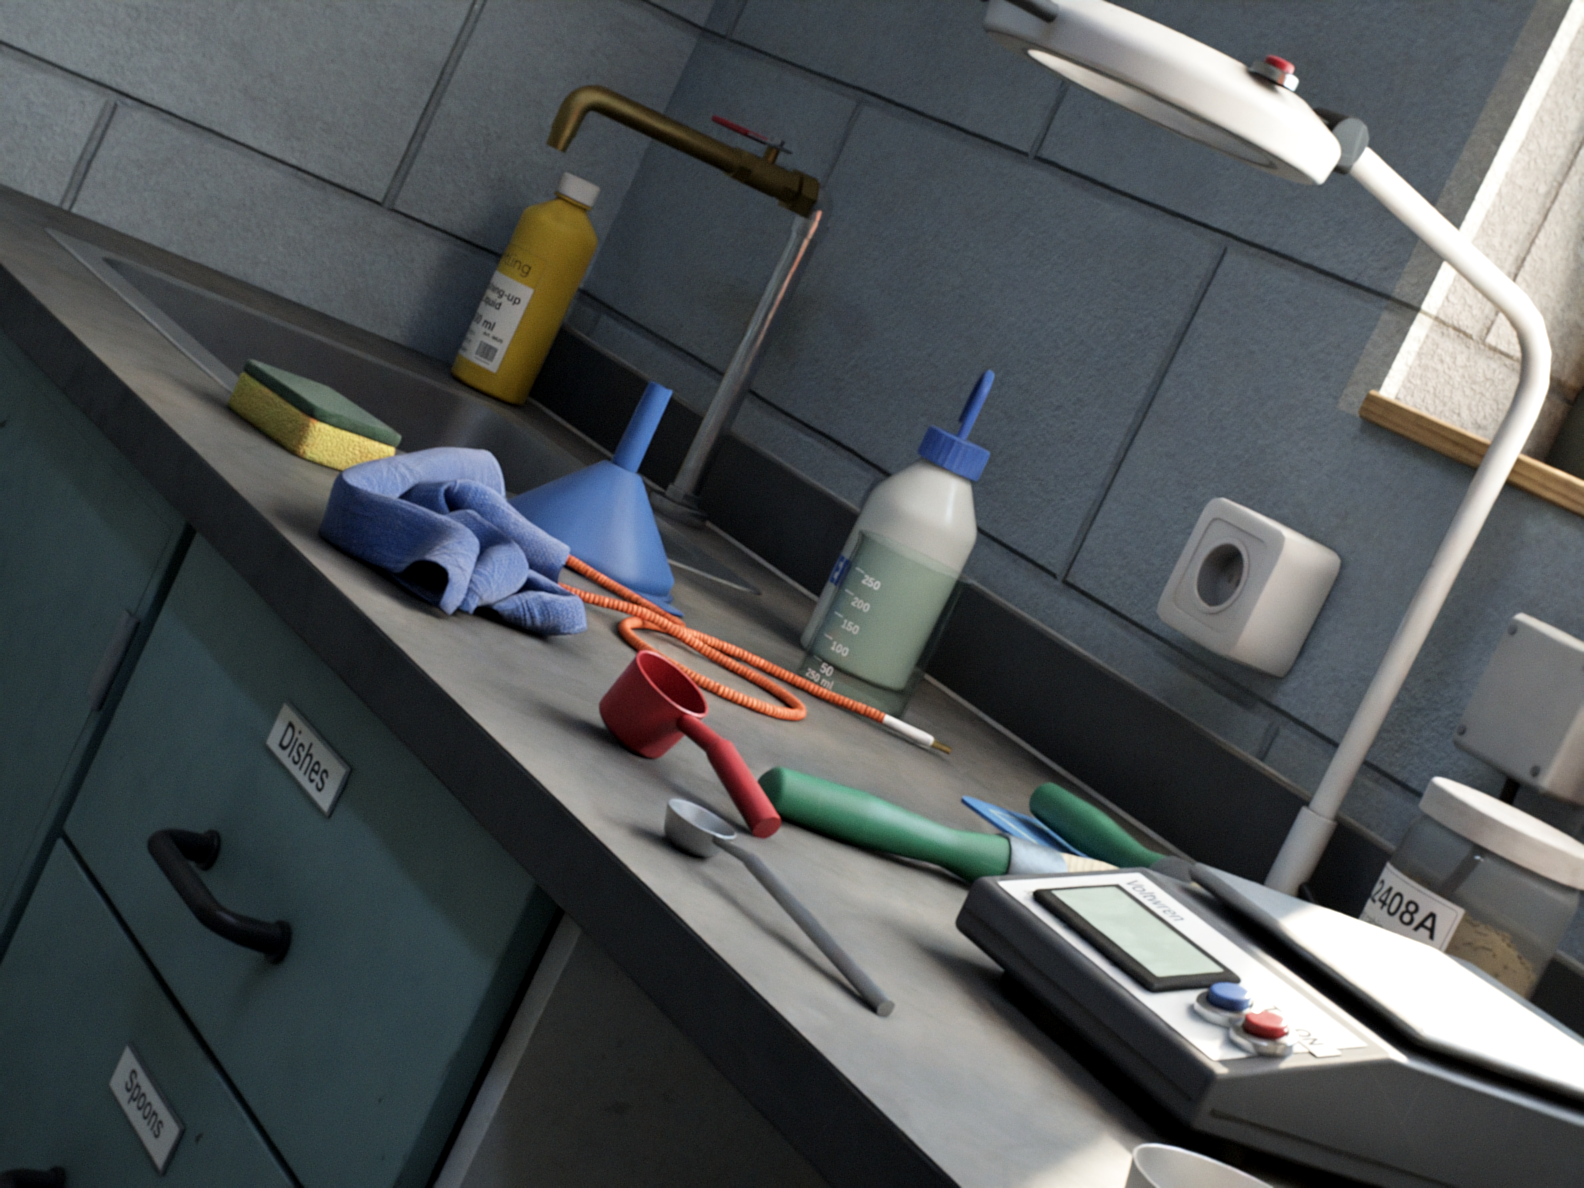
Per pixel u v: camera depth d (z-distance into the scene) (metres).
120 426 1.757
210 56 2.513
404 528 1.545
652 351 2.593
